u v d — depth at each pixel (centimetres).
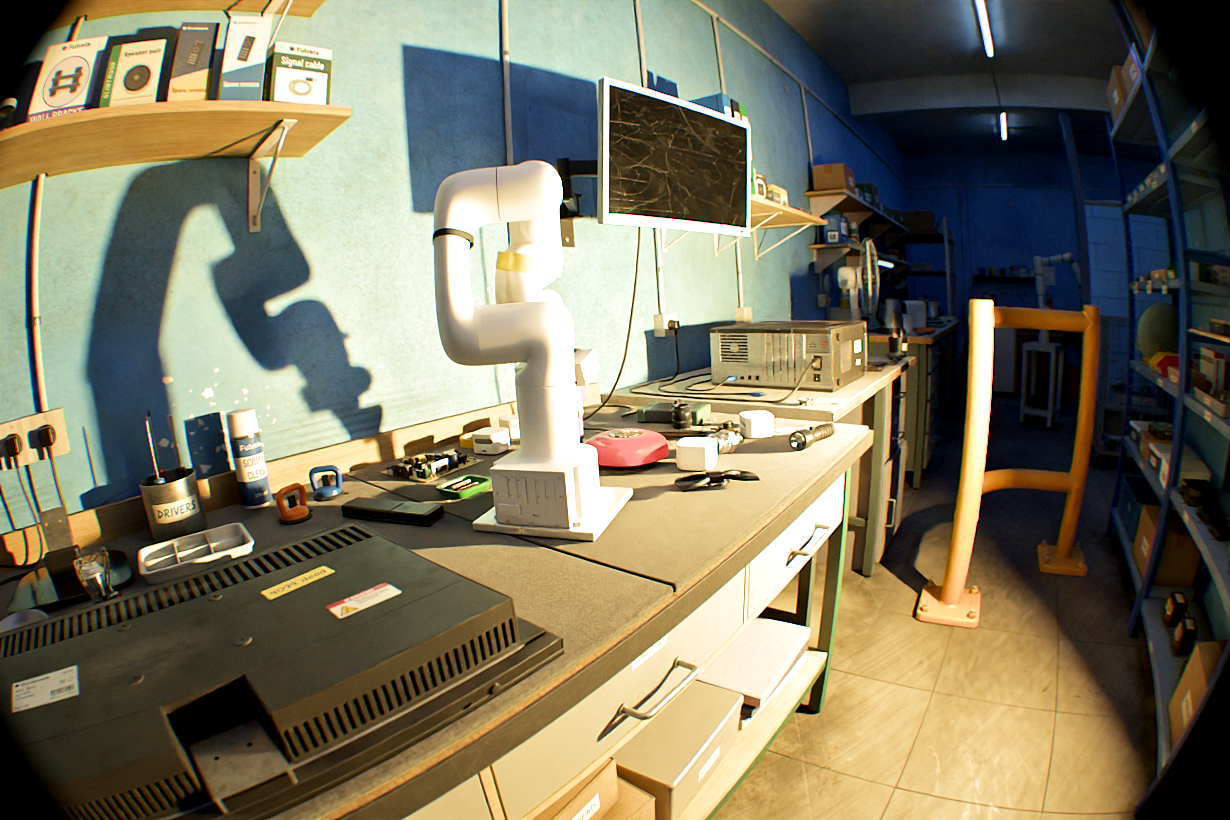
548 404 71.9
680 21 187.6
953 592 161.7
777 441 108.3
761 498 78.5
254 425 83.9
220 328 85.3
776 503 76.2
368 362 110.4
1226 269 84.2
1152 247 246.7
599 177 103.1
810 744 119.4
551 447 73.0
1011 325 171.3
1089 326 154.0
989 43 234.6
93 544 65.2
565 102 145.8
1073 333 460.9
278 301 93.7
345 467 105.4
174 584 42.8
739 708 97.1
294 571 47.3
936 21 237.5
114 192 64.5
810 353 146.8
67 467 63.1
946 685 129.1
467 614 40.1
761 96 245.3
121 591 51.6
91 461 67.0
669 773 79.1
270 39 80.5
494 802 43.6
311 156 94.0
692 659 69.4
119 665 28.3
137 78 49.6
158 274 74.4
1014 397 500.4
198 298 81.2
